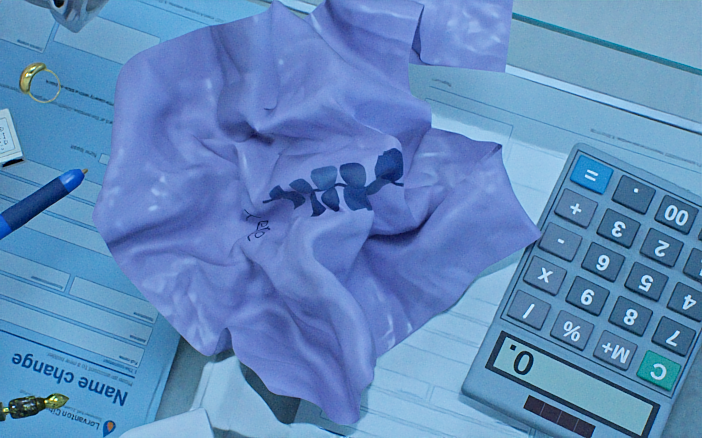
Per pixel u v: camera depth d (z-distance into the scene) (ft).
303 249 3.560
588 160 3.817
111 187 3.712
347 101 3.658
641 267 3.779
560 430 3.700
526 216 3.736
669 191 3.822
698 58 6.852
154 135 3.772
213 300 3.798
